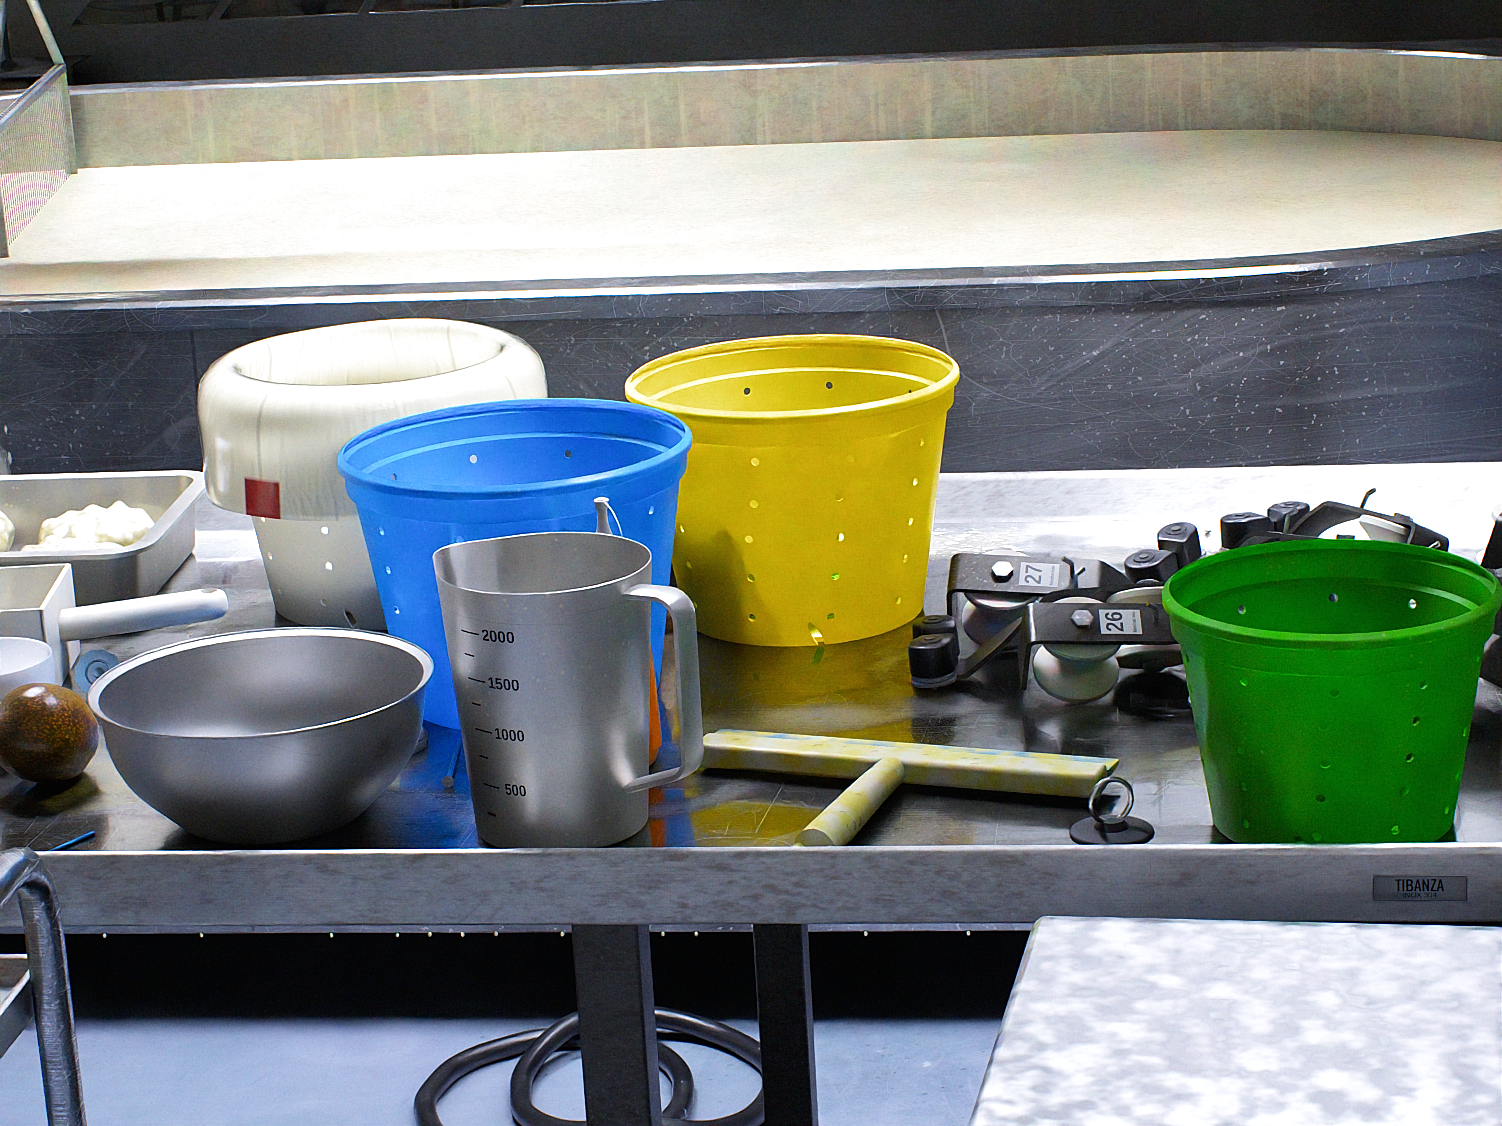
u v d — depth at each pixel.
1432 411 3.884
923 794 2.476
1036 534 3.080
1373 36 5.963
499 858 2.313
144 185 5.390
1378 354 3.849
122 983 4.388
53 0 6.236
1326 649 2.241
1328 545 2.448
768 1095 3.261
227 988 4.354
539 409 2.807
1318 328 3.830
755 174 5.187
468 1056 4.067
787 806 2.468
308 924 2.346
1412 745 2.286
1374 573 2.439
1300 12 5.967
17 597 2.884
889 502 2.784
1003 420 3.876
